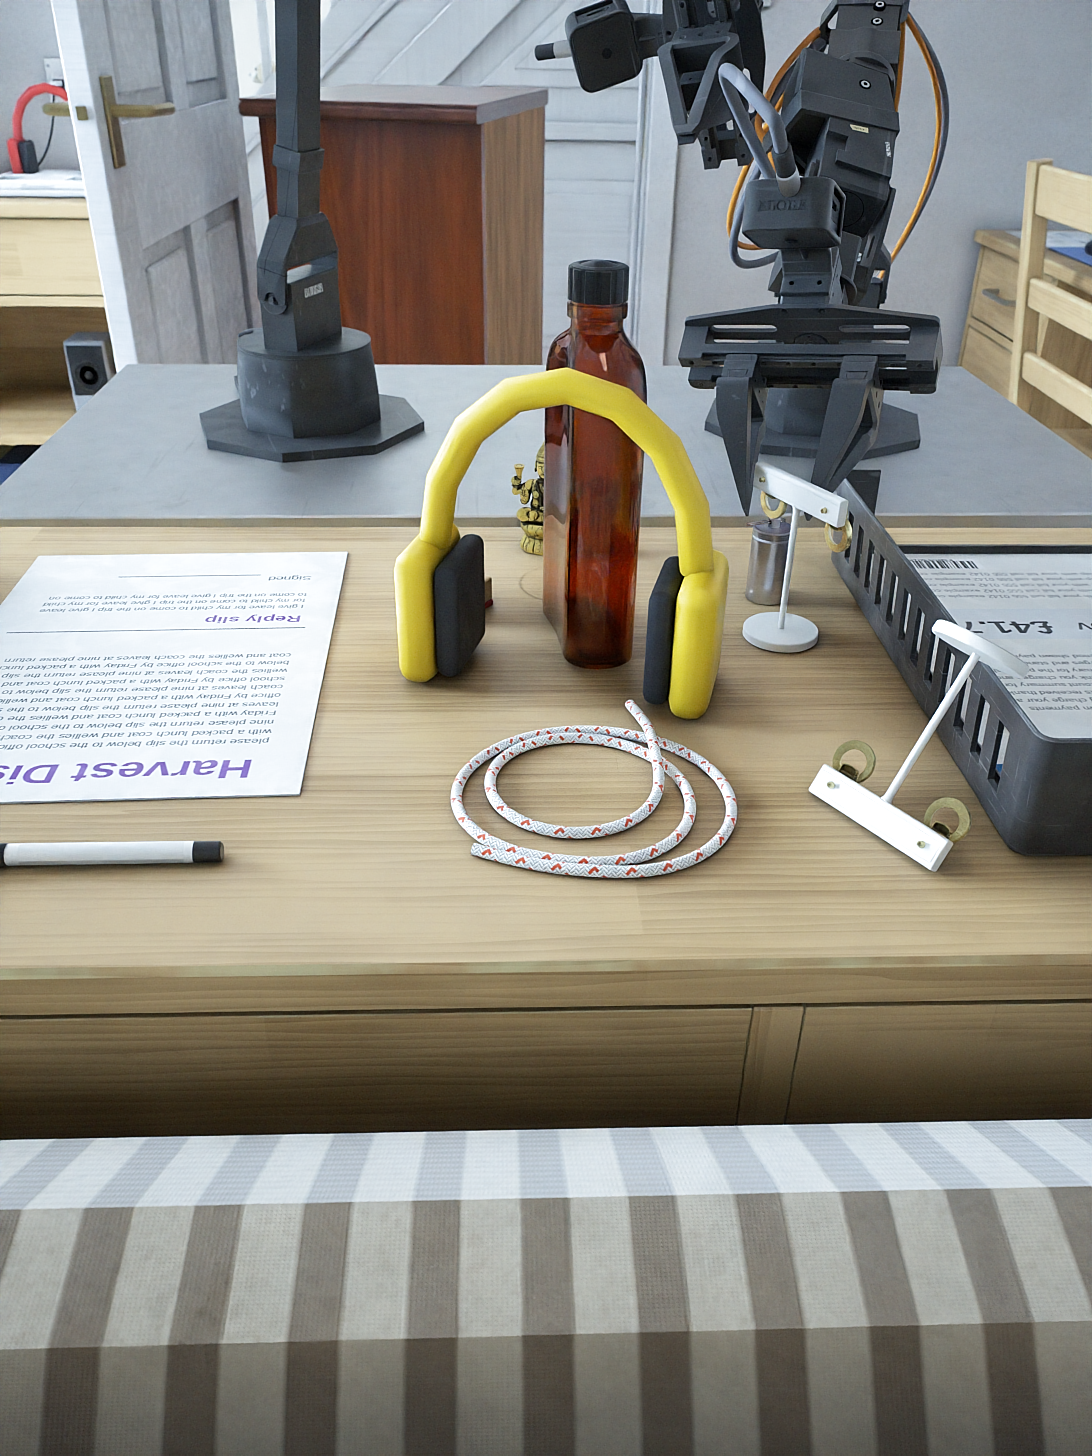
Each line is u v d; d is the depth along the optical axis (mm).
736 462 674
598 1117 501
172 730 597
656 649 596
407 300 2173
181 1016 462
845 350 662
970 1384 336
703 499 577
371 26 3564
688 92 766
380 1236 354
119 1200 364
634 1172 385
